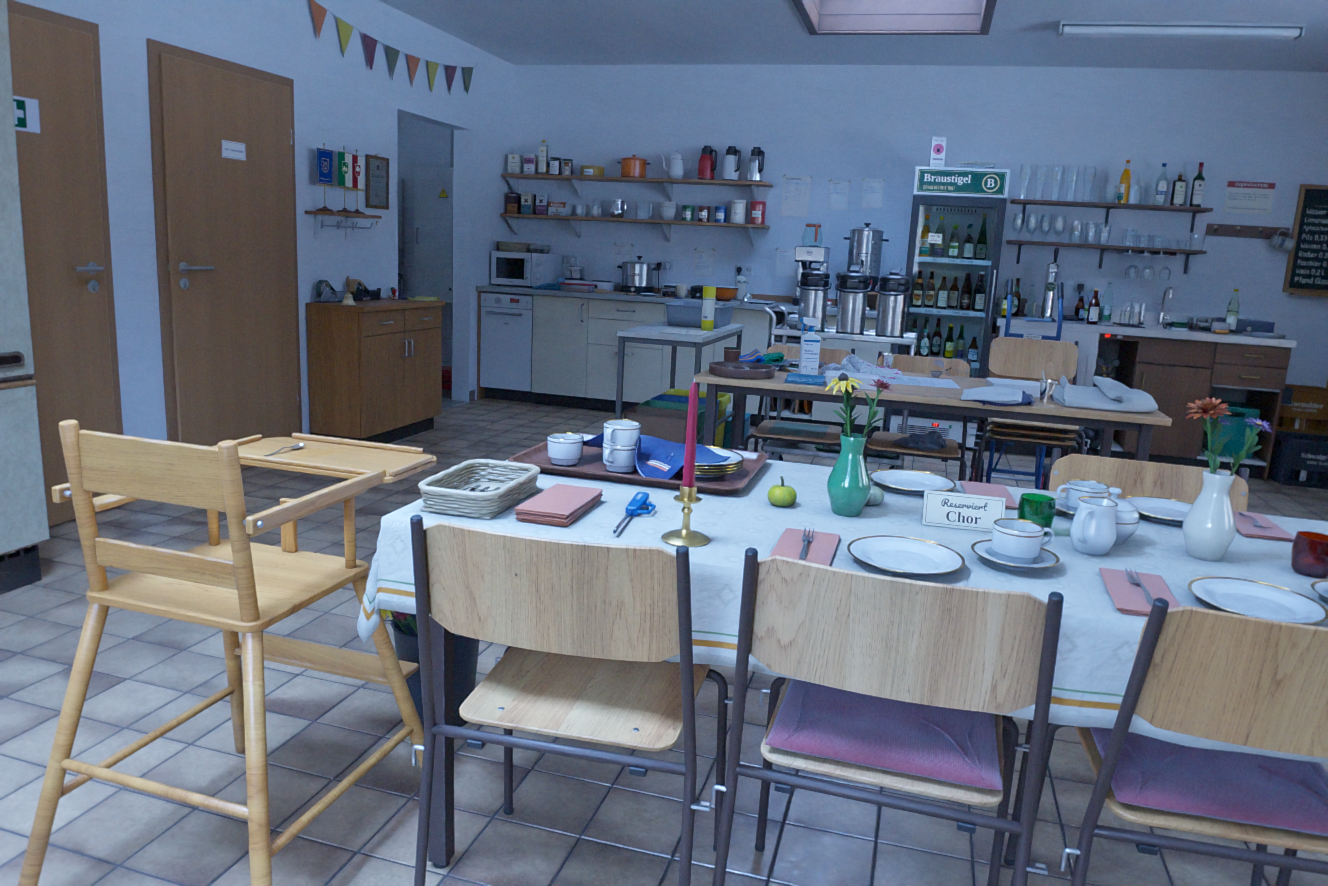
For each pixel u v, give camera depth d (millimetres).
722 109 6868
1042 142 6317
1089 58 5896
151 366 4107
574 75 7125
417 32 5874
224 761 2110
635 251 7256
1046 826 2032
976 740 1473
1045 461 6025
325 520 3958
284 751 2168
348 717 2343
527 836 1908
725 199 6987
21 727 2190
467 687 2312
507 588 1369
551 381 7027
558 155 7280
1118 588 1409
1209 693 1201
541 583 1350
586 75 7099
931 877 1843
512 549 1338
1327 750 1183
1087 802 2132
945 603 1222
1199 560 1600
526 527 1589
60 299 3586
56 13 3440
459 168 6783
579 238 7361
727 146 6909
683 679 1364
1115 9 4769
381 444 2013
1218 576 1517
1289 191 5960
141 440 1473
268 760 2126
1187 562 1586
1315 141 5866
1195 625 1175
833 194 6764
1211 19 4816
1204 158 6062
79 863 1732
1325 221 5923
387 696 2464
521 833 1917
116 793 1960
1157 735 1300
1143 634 1195
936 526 1729
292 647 2023
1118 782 1377
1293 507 5120
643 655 1374
